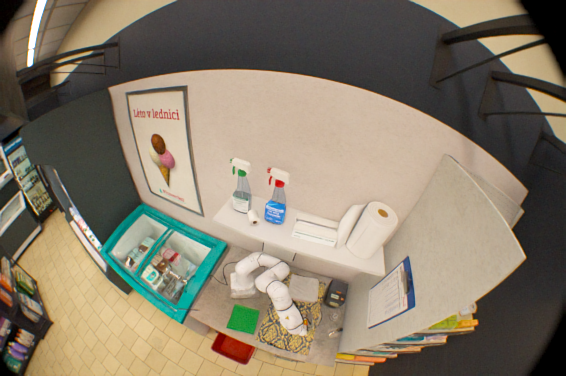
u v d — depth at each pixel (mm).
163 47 569
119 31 519
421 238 512
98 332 941
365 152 604
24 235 992
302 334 712
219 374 1044
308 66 497
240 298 956
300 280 1087
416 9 219
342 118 566
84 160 803
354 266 641
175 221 1345
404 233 651
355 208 649
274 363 1199
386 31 325
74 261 1451
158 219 1371
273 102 617
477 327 336
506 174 321
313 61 481
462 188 341
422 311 347
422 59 327
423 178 557
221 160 865
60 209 1947
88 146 806
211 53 553
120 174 1177
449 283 291
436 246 411
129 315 1263
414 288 442
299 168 747
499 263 145
